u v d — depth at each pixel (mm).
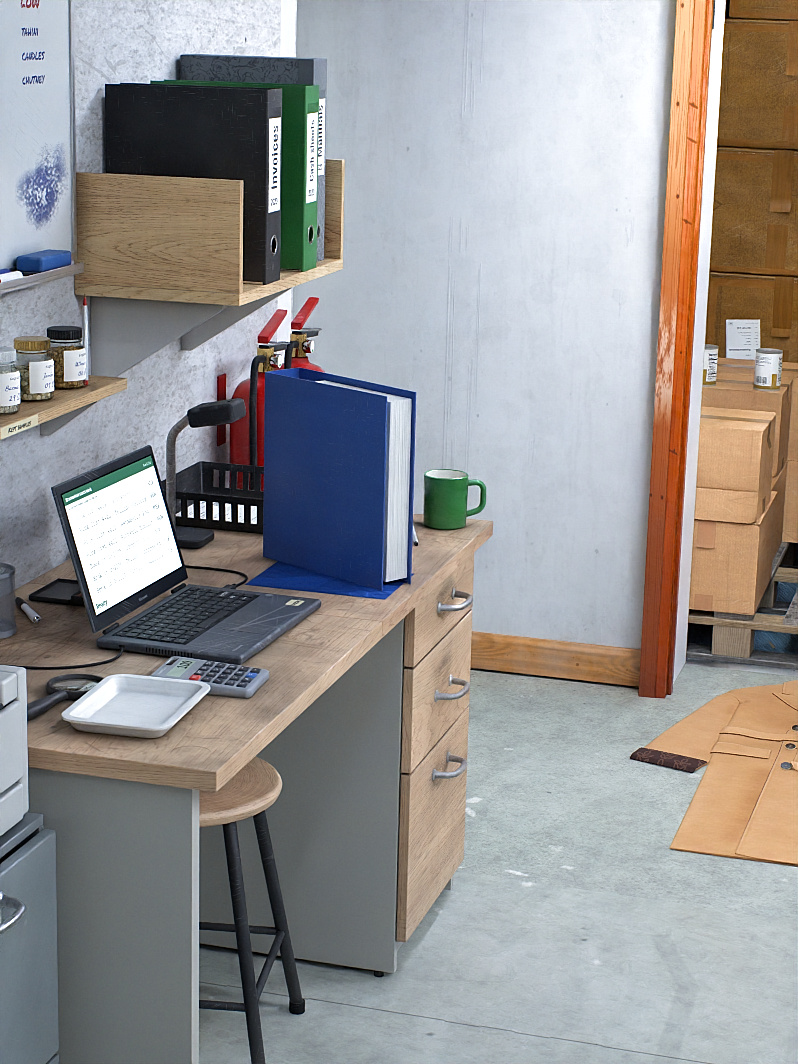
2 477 3337
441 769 3855
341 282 5377
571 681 5417
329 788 3697
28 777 2733
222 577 3505
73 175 3442
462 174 5226
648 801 4616
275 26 4324
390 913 3719
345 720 3659
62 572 3510
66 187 3431
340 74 5256
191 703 2812
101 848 2726
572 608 5398
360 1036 3539
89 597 3101
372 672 3625
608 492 5302
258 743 2773
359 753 3666
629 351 5207
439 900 4081
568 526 5352
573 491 5328
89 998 2782
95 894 2744
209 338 3973
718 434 5445
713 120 5184
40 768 2702
